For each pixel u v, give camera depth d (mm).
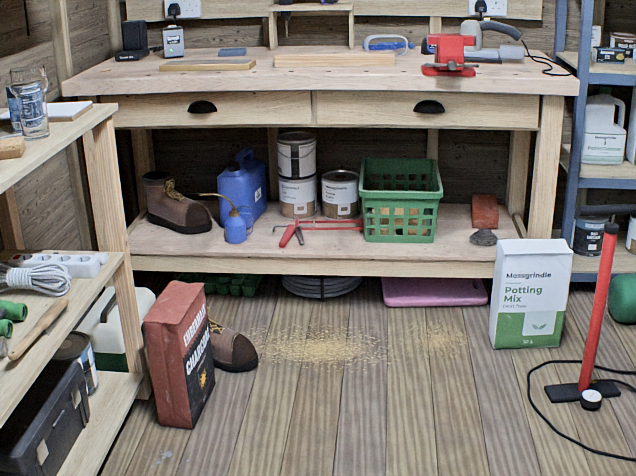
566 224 2486
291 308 2592
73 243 2498
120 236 1862
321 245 2508
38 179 2208
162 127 2316
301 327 2466
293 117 2251
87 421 1807
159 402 1926
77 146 2410
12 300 1628
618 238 2812
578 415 1950
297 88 2154
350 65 2262
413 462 1808
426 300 2568
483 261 2408
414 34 2693
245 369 2206
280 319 2520
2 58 1933
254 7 2649
